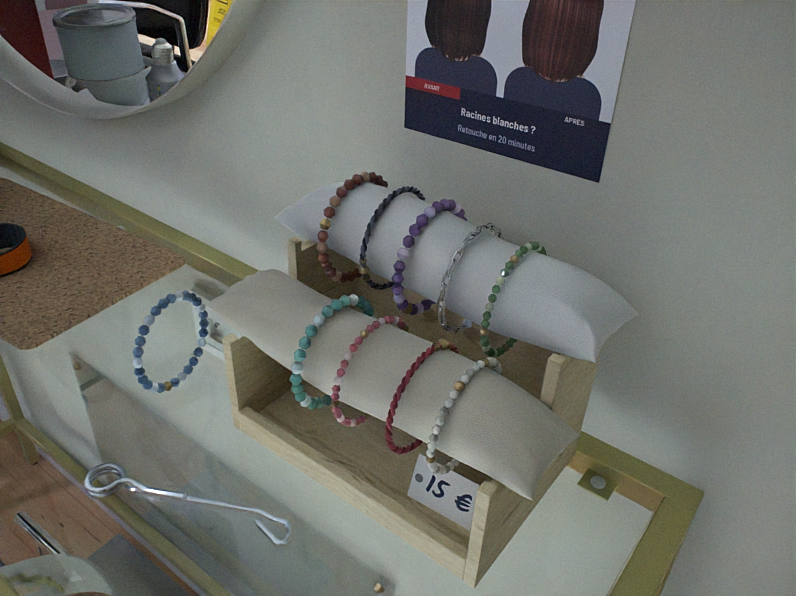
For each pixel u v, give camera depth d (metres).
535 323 0.366
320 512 0.837
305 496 0.843
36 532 1.078
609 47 0.384
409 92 0.482
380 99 0.501
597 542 0.562
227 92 0.604
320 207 0.443
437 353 0.378
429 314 0.489
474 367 0.362
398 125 0.502
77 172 0.843
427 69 0.464
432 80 0.465
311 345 0.403
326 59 0.517
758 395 0.420
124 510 1.222
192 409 0.936
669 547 0.412
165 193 0.739
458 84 0.454
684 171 0.389
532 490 0.336
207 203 0.698
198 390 0.899
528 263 0.377
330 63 0.516
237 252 0.703
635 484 0.456
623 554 0.550
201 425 0.941
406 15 0.457
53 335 0.558
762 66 0.343
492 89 0.440
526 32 0.410
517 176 0.458
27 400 1.417
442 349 0.382
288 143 0.584
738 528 0.471
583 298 0.360
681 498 0.442
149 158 0.729
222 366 0.830
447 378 0.362
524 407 0.356
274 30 0.537
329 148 0.556
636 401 0.478
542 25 0.402
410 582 0.776
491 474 0.349
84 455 1.338
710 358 0.429
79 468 1.297
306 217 0.449
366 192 0.432
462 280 0.388
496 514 0.364
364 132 0.525
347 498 0.429
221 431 0.910
